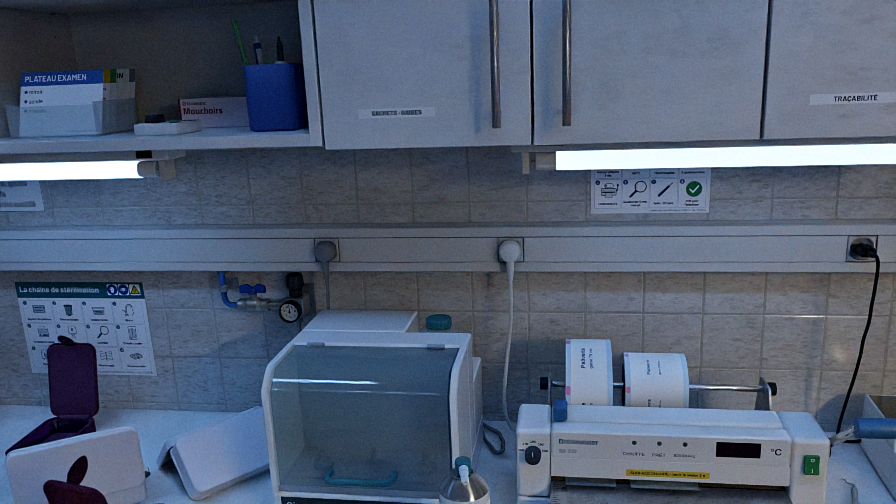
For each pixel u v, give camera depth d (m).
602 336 1.431
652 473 1.108
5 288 1.603
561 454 1.122
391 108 1.044
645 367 1.226
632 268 1.337
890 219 1.288
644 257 1.330
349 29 1.025
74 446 1.190
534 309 1.438
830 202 1.306
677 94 0.983
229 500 1.266
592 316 1.424
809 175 1.300
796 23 0.940
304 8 1.027
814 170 1.297
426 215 1.421
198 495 1.255
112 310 1.575
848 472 1.273
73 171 1.222
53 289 1.583
